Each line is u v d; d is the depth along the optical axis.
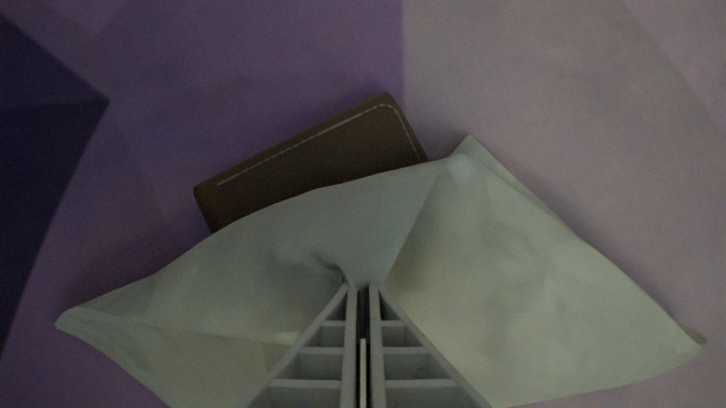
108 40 0.216
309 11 0.215
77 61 0.217
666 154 0.223
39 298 0.232
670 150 0.223
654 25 0.215
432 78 0.219
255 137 0.222
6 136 0.221
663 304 0.233
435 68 0.219
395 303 0.147
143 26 0.215
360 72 0.219
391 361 0.120
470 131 0.222
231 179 0.207
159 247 0.228
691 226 0.228
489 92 0.220
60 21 0.214
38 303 0.232
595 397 0.239
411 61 0.218
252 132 0.222
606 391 0.239
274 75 0.219
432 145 0.223
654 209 0.227
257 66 0.218
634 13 0.214
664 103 0.220
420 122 0.222
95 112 0.220
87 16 0.214
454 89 0.220
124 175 0.224
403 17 0.216
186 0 0.214
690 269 0.231
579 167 0.224
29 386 0.239
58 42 0.216
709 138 0.222
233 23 0.216
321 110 0.221
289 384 0.106
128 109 0.220
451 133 0.222
